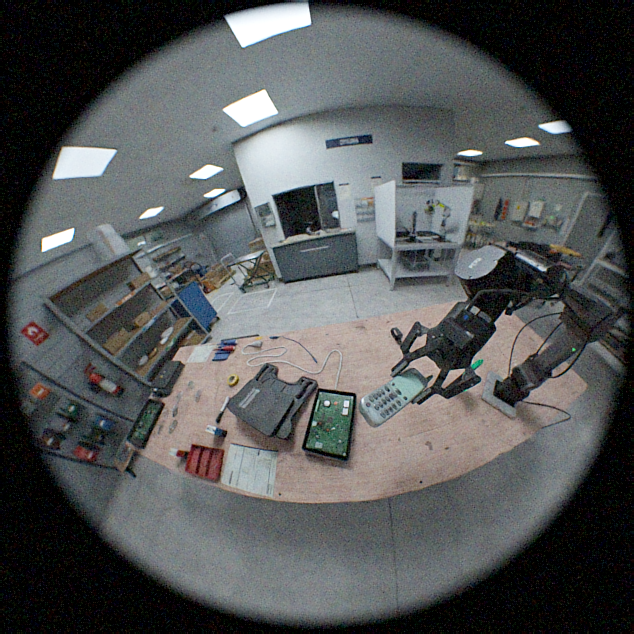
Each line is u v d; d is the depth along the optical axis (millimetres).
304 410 498
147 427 451
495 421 284
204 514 541
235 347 830
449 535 305
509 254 101
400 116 1236
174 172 1592
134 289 1170
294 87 793
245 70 465
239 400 469
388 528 444
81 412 518
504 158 2005
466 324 153
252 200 2269
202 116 804
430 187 1827
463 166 3147
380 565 286
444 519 385
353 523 509
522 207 2154
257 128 1411
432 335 202
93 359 758
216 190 3556
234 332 2278
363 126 1427
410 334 227
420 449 318
